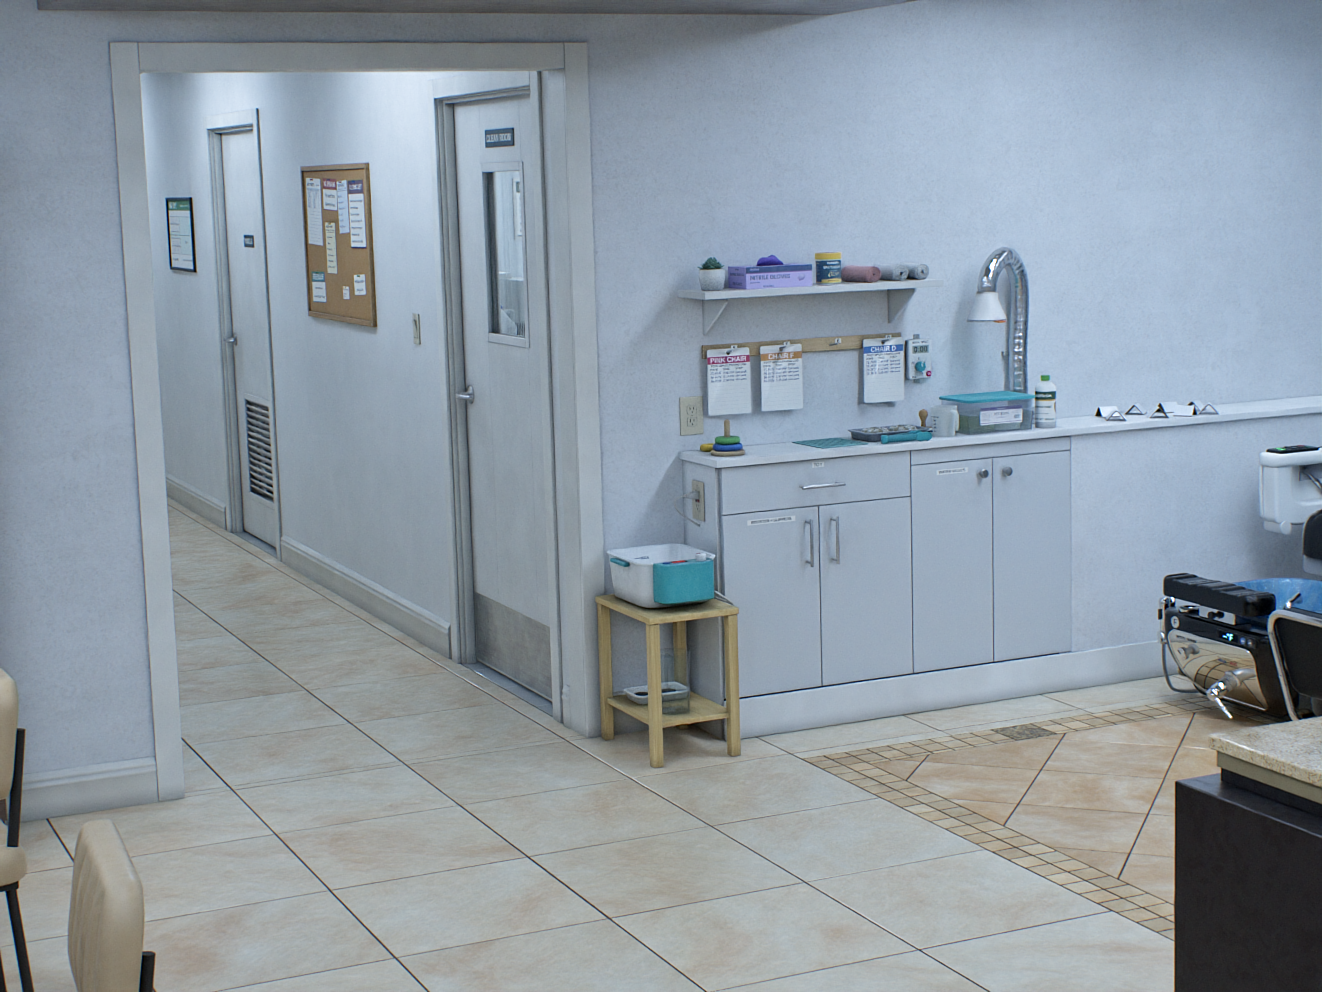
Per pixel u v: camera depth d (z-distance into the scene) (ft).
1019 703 23.158
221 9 19.577
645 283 21.926
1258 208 25.083
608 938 16.383
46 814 19.965
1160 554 24.015
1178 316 24.787
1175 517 24.042
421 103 25.405
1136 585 23.927
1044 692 23.525
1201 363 25.005
